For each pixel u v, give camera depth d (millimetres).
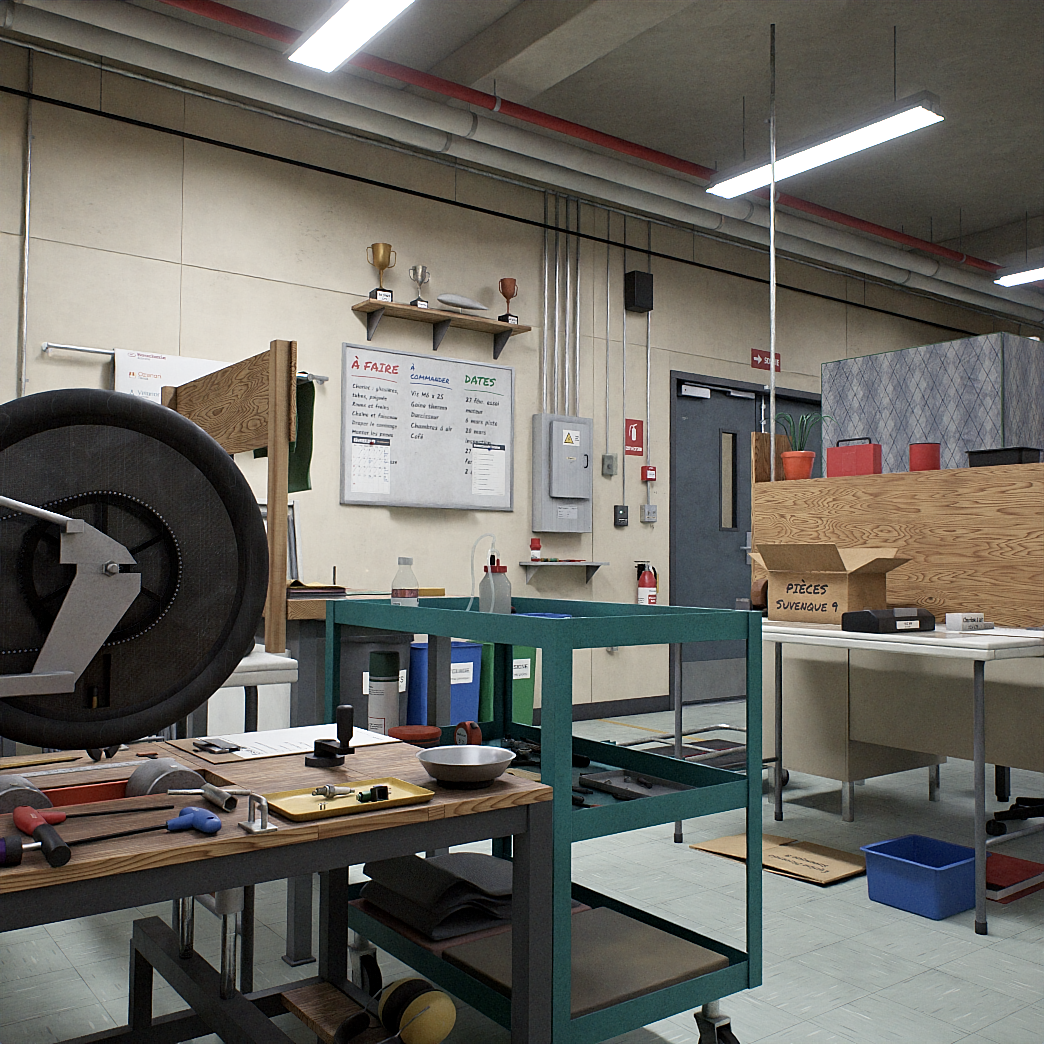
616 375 6149
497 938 1929
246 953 1927
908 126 4543
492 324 5387
